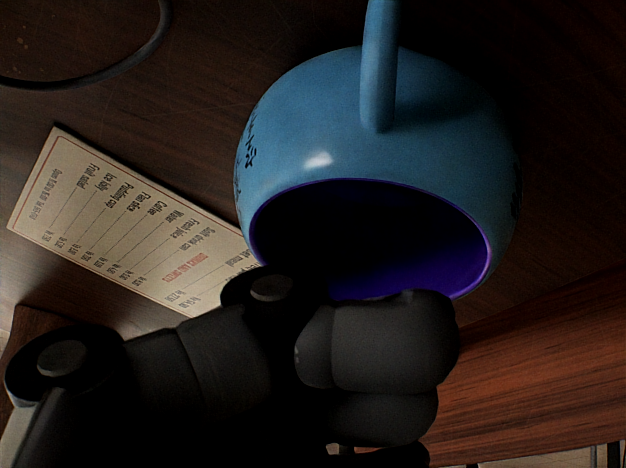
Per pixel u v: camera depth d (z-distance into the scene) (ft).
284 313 0.175
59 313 1.634
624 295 1.169
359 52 0.555
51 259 1.288
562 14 0.527
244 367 0.169
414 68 0.531
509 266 0.970
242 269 1.134
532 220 0.844
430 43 0.600
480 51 0.595
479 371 1.503
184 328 0.170
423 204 0.801
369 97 0.455
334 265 0.783
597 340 1.201
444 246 0.762
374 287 0.757
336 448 15.108
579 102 0.624
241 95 0.723
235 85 0.709
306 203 0.807
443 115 0.508
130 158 0.882
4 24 0.658
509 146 0.553
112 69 0.693
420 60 0.544
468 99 0.531
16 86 0.705
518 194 0.571
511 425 1.346
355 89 0.519
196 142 0.822
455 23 0.570
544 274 0.974
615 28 0.523
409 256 0.789
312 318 0.178
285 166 0.533
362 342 0.171
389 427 0.201
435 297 0.184
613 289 1.200
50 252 1.254
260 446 0.205
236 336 0.171
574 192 0.767
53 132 0.841
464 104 0.524
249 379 0.170
